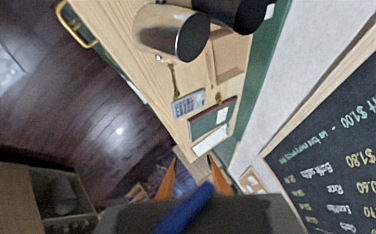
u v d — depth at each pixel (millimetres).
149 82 284
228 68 348
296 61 199
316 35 99
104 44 118
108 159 1640
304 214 806
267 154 803
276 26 135
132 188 2895
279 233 60
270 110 500
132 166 2202
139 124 1450
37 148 710
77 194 1328
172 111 458
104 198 2451
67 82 481
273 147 674
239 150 1216
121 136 1438
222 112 619
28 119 461
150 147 2050
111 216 79
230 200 53
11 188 500
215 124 707
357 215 346
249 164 1235
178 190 5876
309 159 480
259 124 664
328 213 546
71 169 1278
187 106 460
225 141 1342
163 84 317
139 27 108
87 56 410
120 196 2872
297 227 62
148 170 2709
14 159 565
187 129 647
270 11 98
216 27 167
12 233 440
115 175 2084
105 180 2000
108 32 99
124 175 2275
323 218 611
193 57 194
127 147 1697
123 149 1677
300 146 483
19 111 364
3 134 364
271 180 1028
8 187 476
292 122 416
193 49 169
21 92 293
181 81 337
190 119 559
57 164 1050
